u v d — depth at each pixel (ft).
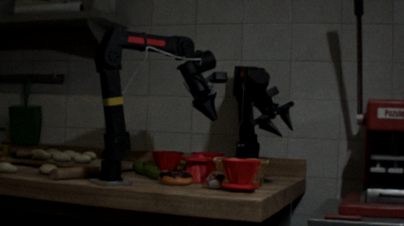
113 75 5.542
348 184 7.119
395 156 5.932
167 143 7.901
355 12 6.052
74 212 5.582
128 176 6.446
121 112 5.584
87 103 8.314
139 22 8.097
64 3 7.743
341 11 7.215
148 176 6.183
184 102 7.843
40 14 7.630
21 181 5.564
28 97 8.543
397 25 6.983
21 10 7.884
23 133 8.493
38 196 5.494
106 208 5.471
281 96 7.429
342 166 7.151
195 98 5.980
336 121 7.196
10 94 8.764
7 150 7.357
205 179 6.090
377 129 5.844
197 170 6.104
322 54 7.278
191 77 5.941
